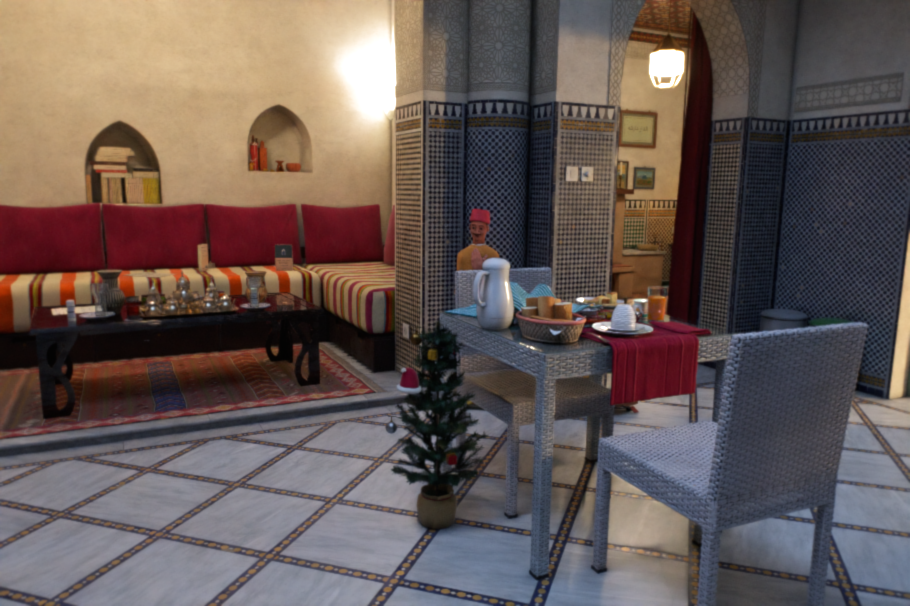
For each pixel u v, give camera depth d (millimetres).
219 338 5017
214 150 5562
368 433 3532
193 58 5391
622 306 2346
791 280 4782
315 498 2782
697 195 4933
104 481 2916
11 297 4372
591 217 4107
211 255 5493
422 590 2152
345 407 3885
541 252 4099
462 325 2609
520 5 3896
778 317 4558
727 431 1727
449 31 3916
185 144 5460
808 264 4659
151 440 3394
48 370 3495
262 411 3698
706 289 4944
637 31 8492
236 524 2558
